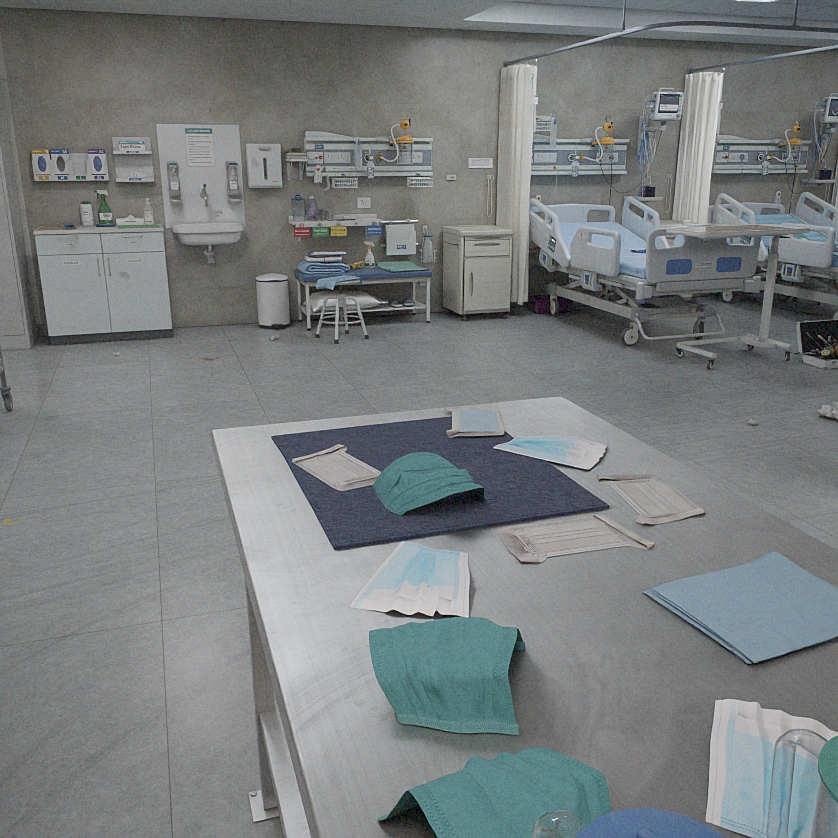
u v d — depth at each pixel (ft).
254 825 5.721
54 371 18.078
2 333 19.930
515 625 3.000
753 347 19.915
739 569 3.352
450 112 23.418
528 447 4.781
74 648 7.802
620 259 20.465
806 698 2.591
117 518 10.638
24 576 9.157
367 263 23.550
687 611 3.038
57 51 20.022
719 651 2.839
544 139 24.176
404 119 22.510
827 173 27.452
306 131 22.164
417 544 3.627
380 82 22.586
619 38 24.348
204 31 20.890
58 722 6.774
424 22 21.697
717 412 15.057
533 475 4.390
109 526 10.405
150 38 20.560
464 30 22.888
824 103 26.075
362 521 3.834
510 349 20.102
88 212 20.909
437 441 4.924
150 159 21.338
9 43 19.670
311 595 3.210
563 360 18.988
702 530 3.767
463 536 3.711
